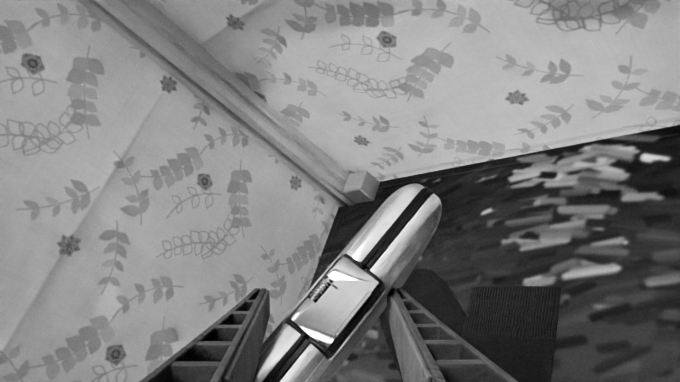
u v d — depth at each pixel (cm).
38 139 39.4
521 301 38.0
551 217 40.6
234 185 51.6
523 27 34.5
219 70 48.6
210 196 49.5
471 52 37.9
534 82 38.4
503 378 9.7
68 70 41.6
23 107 38.9
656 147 37.7
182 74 47.8
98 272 41.3
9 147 37.9
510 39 35.7
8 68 38.5
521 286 38.9
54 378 38.1
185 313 46.2
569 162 42.3
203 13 43.5
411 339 12.1
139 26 43.4
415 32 37.9
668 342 30.1
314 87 47.6
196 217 48.2
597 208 38.2
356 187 56.7
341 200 60.7
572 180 41.2
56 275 39.1
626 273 34.1
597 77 36.1
